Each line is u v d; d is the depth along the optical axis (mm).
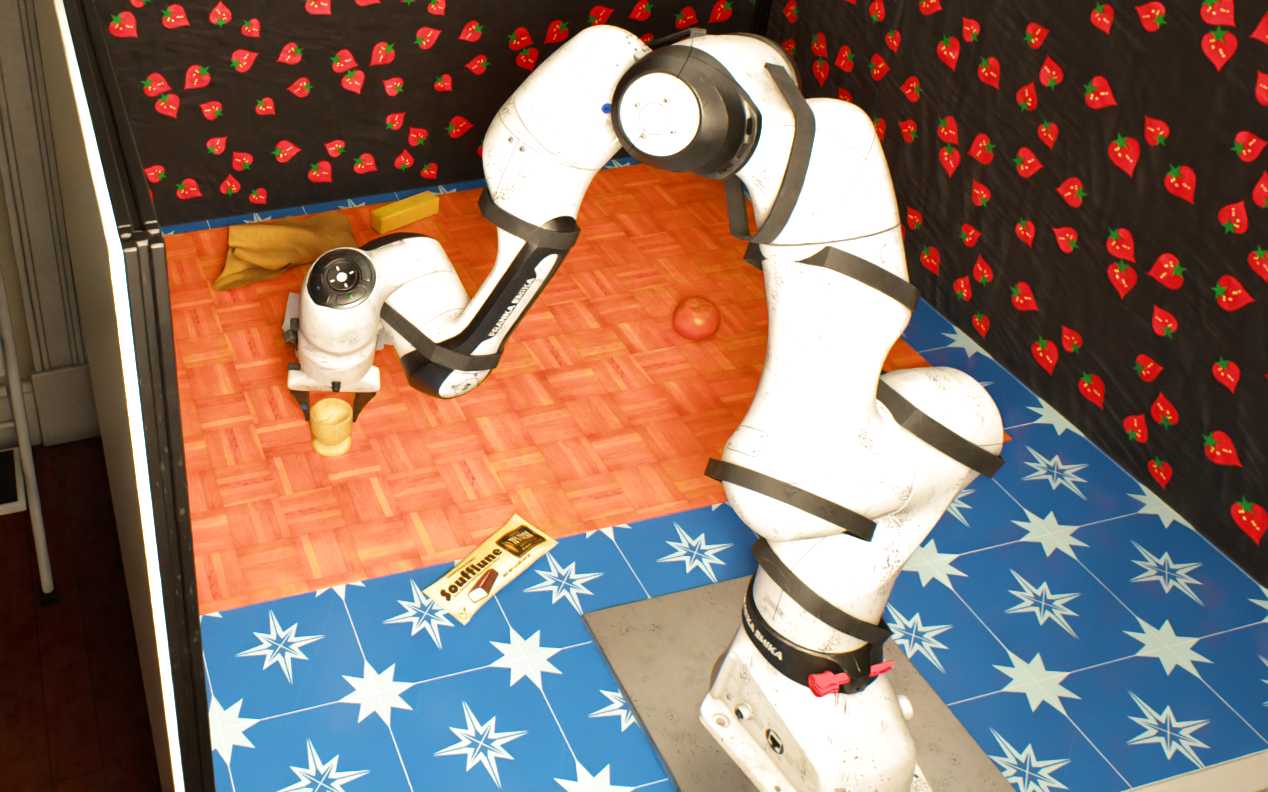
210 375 1669
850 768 1076
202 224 2002
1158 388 1427
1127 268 1444
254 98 1916
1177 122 1353
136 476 626
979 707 1214
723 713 1187
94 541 2381
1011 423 1563
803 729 1096
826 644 1086
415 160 2055
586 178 1144
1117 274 1459
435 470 1506
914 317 1756
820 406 971
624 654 1259
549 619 1314
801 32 1981
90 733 2023
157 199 1968
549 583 1356
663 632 1282
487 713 1218
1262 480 1318
